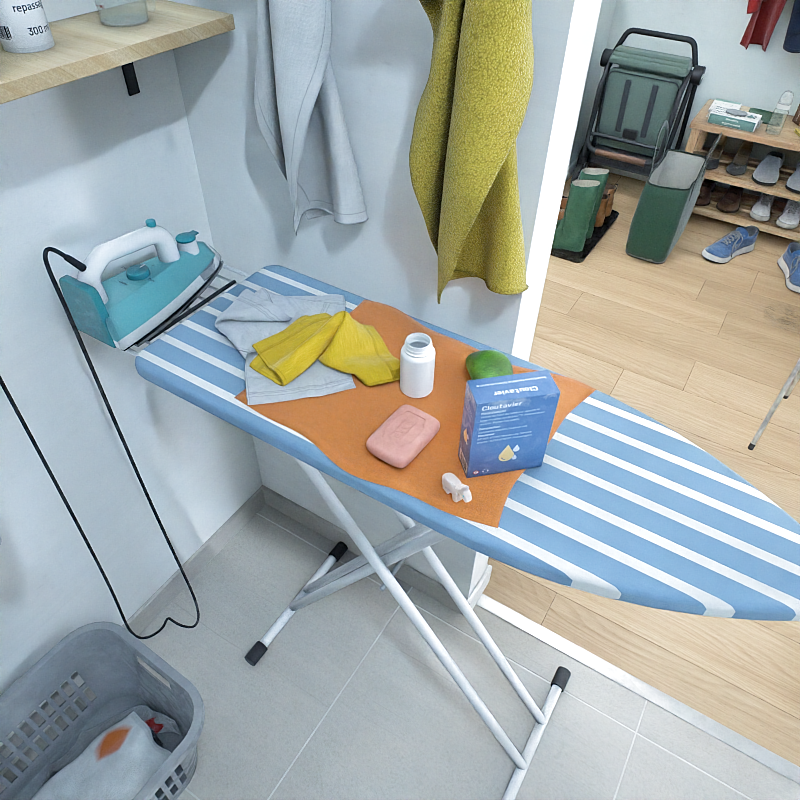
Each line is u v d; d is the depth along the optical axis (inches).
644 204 105.46
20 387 40.58
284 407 34.80
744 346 95.02
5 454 41.48
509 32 25.51
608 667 59.62
